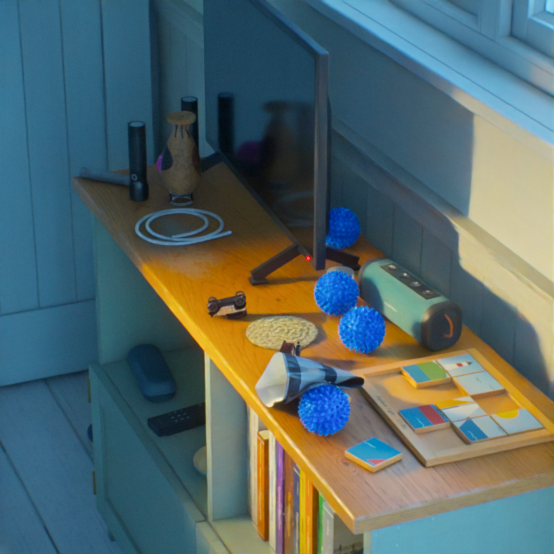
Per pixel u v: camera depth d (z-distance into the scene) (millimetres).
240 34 2566
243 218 2661
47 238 3547
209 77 2767
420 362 2208
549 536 2046
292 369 2041
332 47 2705
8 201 3476
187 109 2779
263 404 2128
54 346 3653
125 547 2952
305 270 2487
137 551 2887
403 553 1962
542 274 2200
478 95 2234
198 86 3325
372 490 1948
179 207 2700
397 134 2536
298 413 2108
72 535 3151
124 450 2871
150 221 2643
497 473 1982
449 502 1941
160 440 2726
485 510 1985
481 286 2352
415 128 2476
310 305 2382
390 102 2540
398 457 2005
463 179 2362
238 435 2470
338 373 2049
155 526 2767
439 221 2426
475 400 2131
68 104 3438
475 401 2128
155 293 2944
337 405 2029
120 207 2700
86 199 2752
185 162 2662
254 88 2537
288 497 2345
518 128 2134
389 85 2533
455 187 2389
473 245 2341
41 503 3249
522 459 2011
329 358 2239
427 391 2151
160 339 2988
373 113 2603
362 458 1996
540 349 2226
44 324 3621
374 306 2347
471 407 2098
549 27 2251
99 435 2986
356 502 1925
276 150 2477
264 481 2420
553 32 2241
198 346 3021
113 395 2865
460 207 2386
